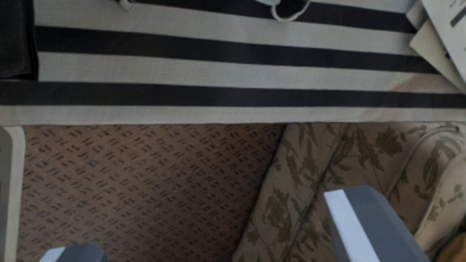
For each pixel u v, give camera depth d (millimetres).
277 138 1638
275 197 1639
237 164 1614
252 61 380
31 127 1253
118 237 1540
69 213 1421
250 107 399
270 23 371
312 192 1529
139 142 1412
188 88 366
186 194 1579
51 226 1414
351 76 433
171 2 330
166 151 1468
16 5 258
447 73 475
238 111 396
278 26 375
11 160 982
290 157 1599
